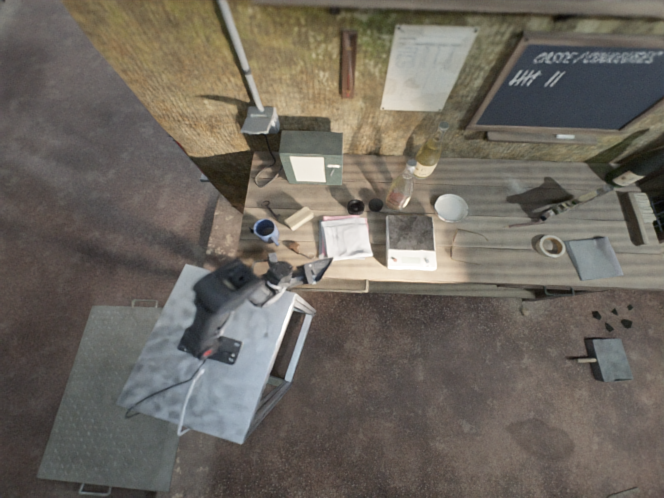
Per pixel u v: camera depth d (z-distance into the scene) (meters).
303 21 0.741
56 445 1.634
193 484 1.522
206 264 1.921
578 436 1.608
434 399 1.663
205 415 0.834
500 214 1.182
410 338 1.775
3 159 2.279
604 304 1.851
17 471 1.604
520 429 1.618
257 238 1.140
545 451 1.584
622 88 0.885
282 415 1.632
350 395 1.668
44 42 2.709
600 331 1.796
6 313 1.887
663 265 1.115
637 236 1.137
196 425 0.826
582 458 1.574
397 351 1.749
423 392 1.675
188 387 0.858
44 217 2.116
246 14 0.730
